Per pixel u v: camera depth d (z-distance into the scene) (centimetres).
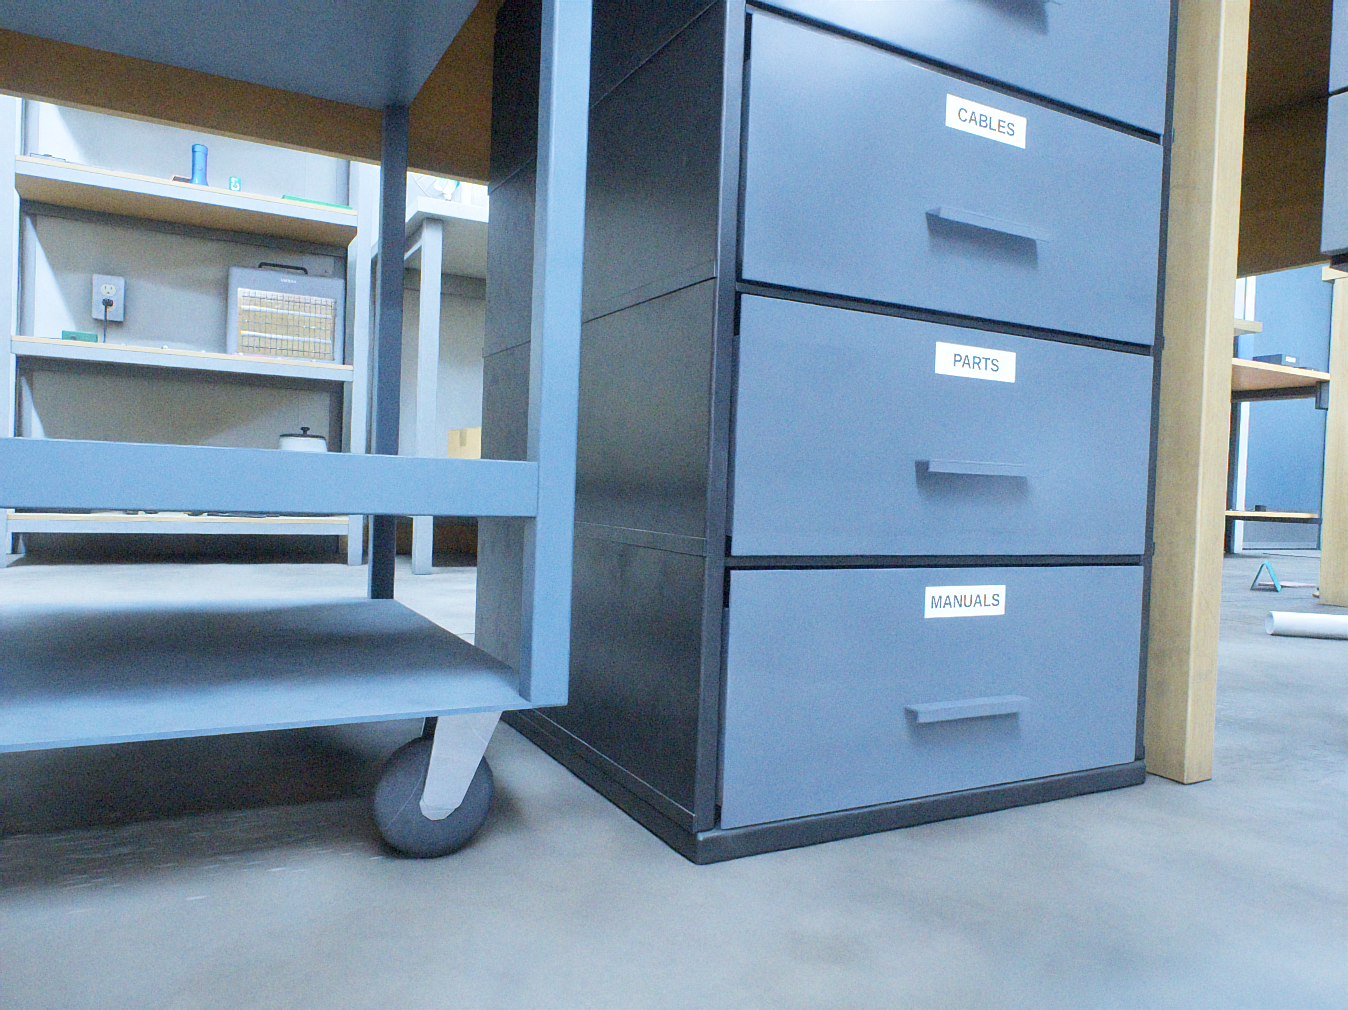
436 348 229.7
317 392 278.9
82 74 94.9
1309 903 57.3
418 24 83.1
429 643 76.4
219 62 92.4
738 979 45.9
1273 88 135.6
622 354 70.6
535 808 68.9
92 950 46.4
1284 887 59.6
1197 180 80.8
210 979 44.1
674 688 62.3
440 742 58.1
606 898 54.3
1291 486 536.0
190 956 46.2
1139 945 51.0
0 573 200.6
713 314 59.0
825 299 63.1
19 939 47.2
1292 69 129.5
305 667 65.2
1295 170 140.7
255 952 46.8
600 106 75.4
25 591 174.1
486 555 99.5
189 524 228.9
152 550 260.0
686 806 60.5
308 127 105.1
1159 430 83.3
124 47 89.9
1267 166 144.4
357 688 59.4
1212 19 79.9
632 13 70.5
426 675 64.0
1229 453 486.7
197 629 78.9
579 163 57.5
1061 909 55.1
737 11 58.8
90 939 47.5
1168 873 61.1
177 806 66.5
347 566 243.9
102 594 174.0
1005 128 69.6
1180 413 81.6
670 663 62.8
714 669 59.7
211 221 255.8
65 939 47.4
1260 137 145.4
